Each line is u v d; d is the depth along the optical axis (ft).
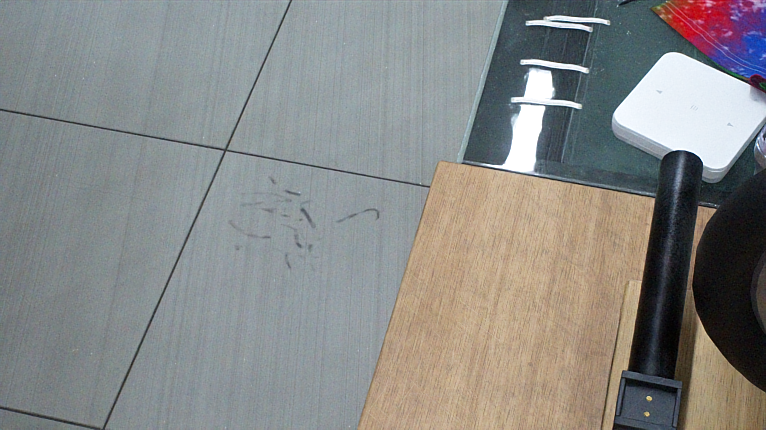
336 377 7.095
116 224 7.770
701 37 4.302
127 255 7.625
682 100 4.040
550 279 3.709
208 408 6.982
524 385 3.493
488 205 3.879
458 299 3.669
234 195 7.900
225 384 7.074
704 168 3.885
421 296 3.677
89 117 8.309
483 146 4.069
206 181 7.972
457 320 3.625
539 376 3.510
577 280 3.706
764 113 4.003
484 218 3.849
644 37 6.981
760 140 3.767
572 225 3.829
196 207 7.845
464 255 3.765
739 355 3.112
